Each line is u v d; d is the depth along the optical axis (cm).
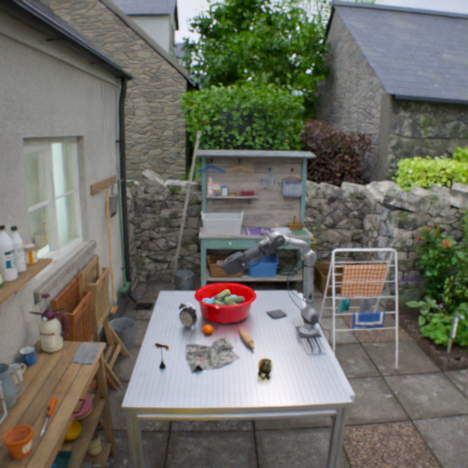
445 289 437.7
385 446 256.3
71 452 185.9
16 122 206.4
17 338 207.9
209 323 244.4
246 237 501.7
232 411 167.3
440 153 582.9
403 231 459.7
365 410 295.0
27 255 201.6
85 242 338.5
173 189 537.0
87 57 294.2
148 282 560.2
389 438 263.7
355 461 244.1
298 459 247.3
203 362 199.6
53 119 257.7
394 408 295.8
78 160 326.0
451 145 580.3
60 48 255.5
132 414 167.8
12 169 204.1
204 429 275.6
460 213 459.7
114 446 248.2
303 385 182.3
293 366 198.3
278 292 294.6
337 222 564.2
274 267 521.1
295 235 505.8
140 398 170.3
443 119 571.7
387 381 332.1
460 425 272.2
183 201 546.4
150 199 541.3
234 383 183.8
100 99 366.3
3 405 161.4
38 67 230.0
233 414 170.1
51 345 216.9
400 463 240.4
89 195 341.6
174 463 242.5
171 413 167.2
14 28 192.0
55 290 264.8
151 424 278.5
